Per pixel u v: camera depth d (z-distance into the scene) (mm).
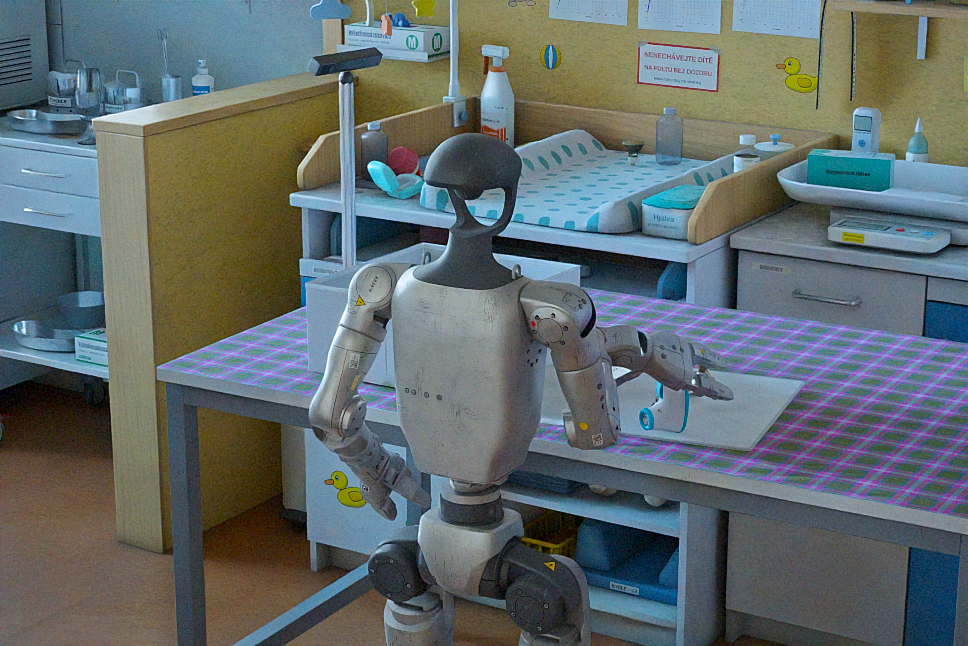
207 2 5328
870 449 3043
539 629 2856
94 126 4525
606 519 4177
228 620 4376
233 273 4824
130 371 4648
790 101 4512
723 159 4389
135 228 4534
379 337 2853
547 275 3518
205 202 4694
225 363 3464
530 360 2779
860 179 4095
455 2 4789
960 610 2818
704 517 4139
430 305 2769
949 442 3075
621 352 2908
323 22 5129
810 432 3119
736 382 3352
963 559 2797
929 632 3998
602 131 4759
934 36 4301
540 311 2717
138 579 4591
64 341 5263
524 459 2878
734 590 4215
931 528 2810
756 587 4185
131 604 4457
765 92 4539
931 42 4307
